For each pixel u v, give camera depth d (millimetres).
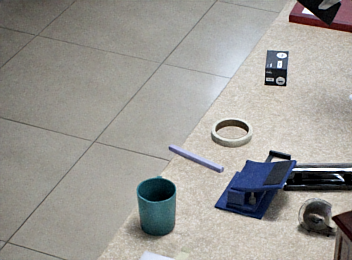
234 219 1944
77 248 3032
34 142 3482
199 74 3855
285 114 2244
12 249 3027
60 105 3674
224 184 2034
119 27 4155
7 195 3241
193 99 3710
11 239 3065
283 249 1873
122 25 4170
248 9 4289
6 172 3341
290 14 2581
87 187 3277
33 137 3507
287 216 1952
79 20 4203
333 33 2546
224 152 2125
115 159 3403
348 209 1971
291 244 1885
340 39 2521
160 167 3367
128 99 3709
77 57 3955
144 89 3765
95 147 3460
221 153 2122
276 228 1923
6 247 3035
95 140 3496
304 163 2031
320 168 1994
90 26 4161
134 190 3265
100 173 3339
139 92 3748
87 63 3918
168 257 1854
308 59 2440
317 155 2117
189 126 3566
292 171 1990
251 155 2116
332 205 1981
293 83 2350
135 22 4191
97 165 3375
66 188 3272
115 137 3509
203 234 1907
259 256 1857
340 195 2007
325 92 2319
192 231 1915
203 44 4043
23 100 3700
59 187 3276
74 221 3136
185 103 3688
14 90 3756
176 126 3566
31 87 3773
